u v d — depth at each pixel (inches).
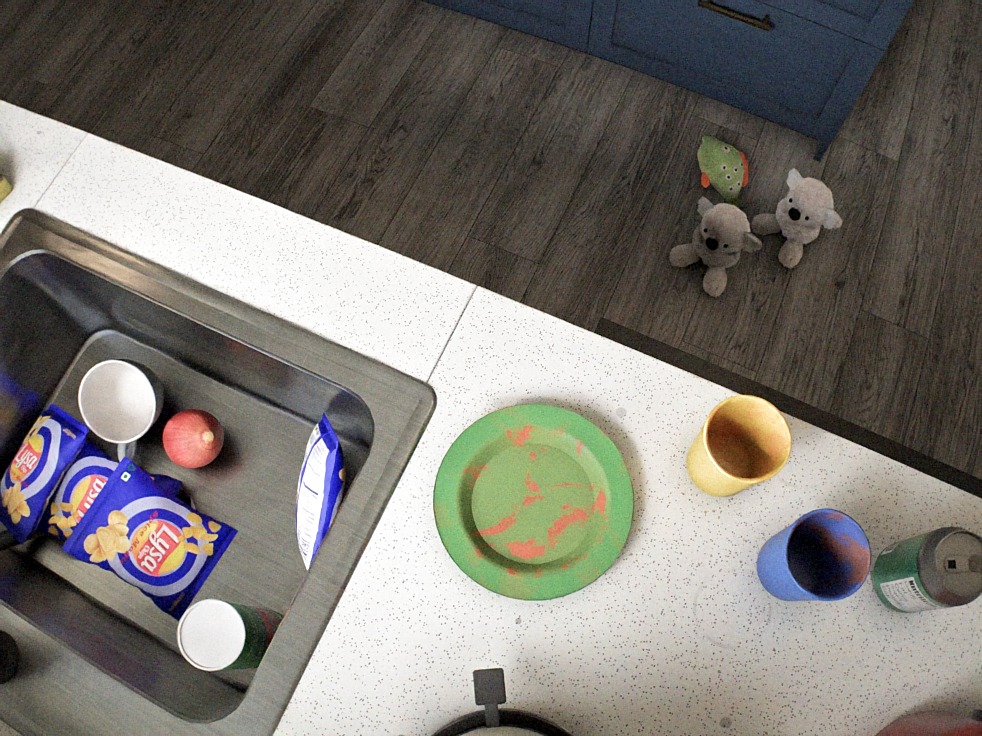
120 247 32.52
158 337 36.94
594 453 28.44
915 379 67.35
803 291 70.46
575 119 77.26
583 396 29.89
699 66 70.71
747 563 27.62
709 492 28.12
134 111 79.14
